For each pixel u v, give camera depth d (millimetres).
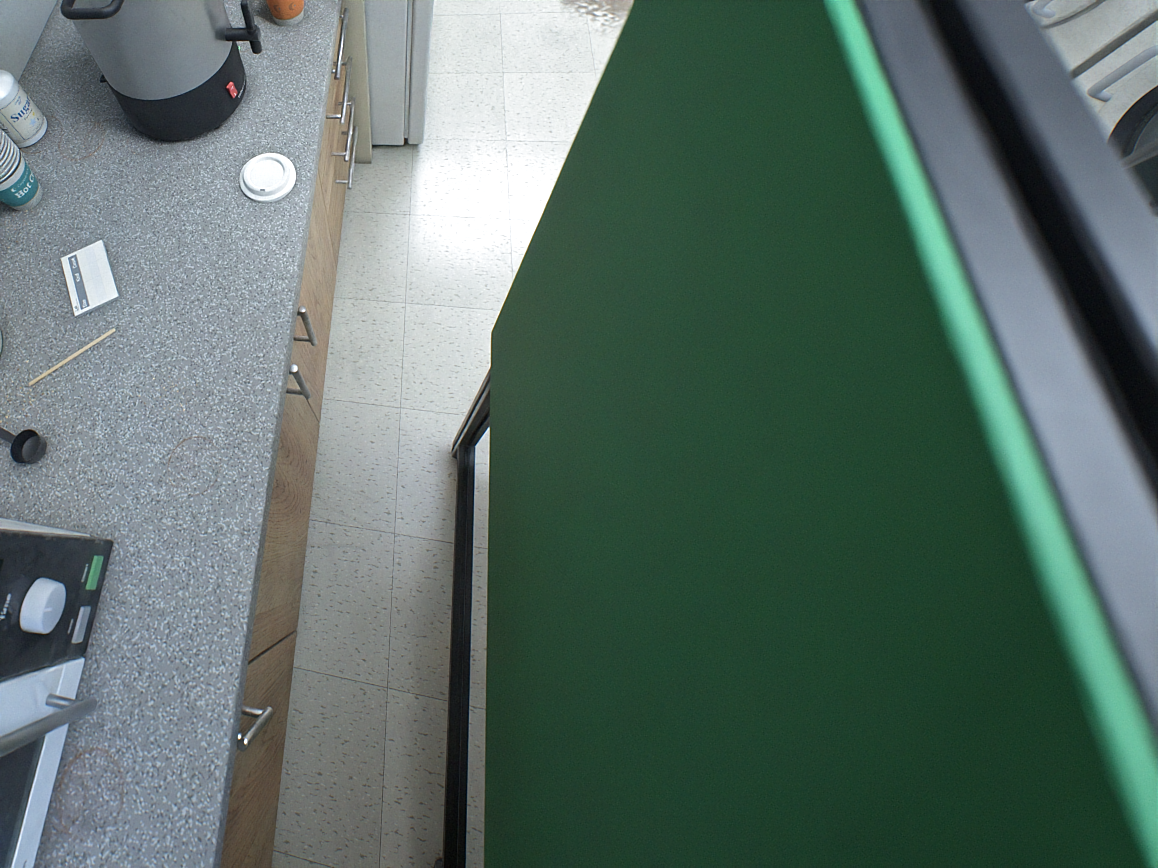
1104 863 90
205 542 697
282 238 890
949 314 124
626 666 273
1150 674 94
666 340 259
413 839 1183
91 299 881
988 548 112
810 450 162
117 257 921
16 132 1034
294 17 1104
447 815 1038
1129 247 125
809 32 178
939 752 118
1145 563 100
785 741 163
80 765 611
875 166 147
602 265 357
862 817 135
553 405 447
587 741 316
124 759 608
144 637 659
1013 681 105
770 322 185
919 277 132
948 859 114
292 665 1222
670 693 230
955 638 117
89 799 596
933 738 120
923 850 120
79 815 591
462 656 1152
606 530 314
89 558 644
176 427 772
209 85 931
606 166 365
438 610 1365
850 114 158
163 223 939
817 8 175
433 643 1336
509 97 2072
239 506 711
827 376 158
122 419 789
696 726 209
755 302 194
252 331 822
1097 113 1308
